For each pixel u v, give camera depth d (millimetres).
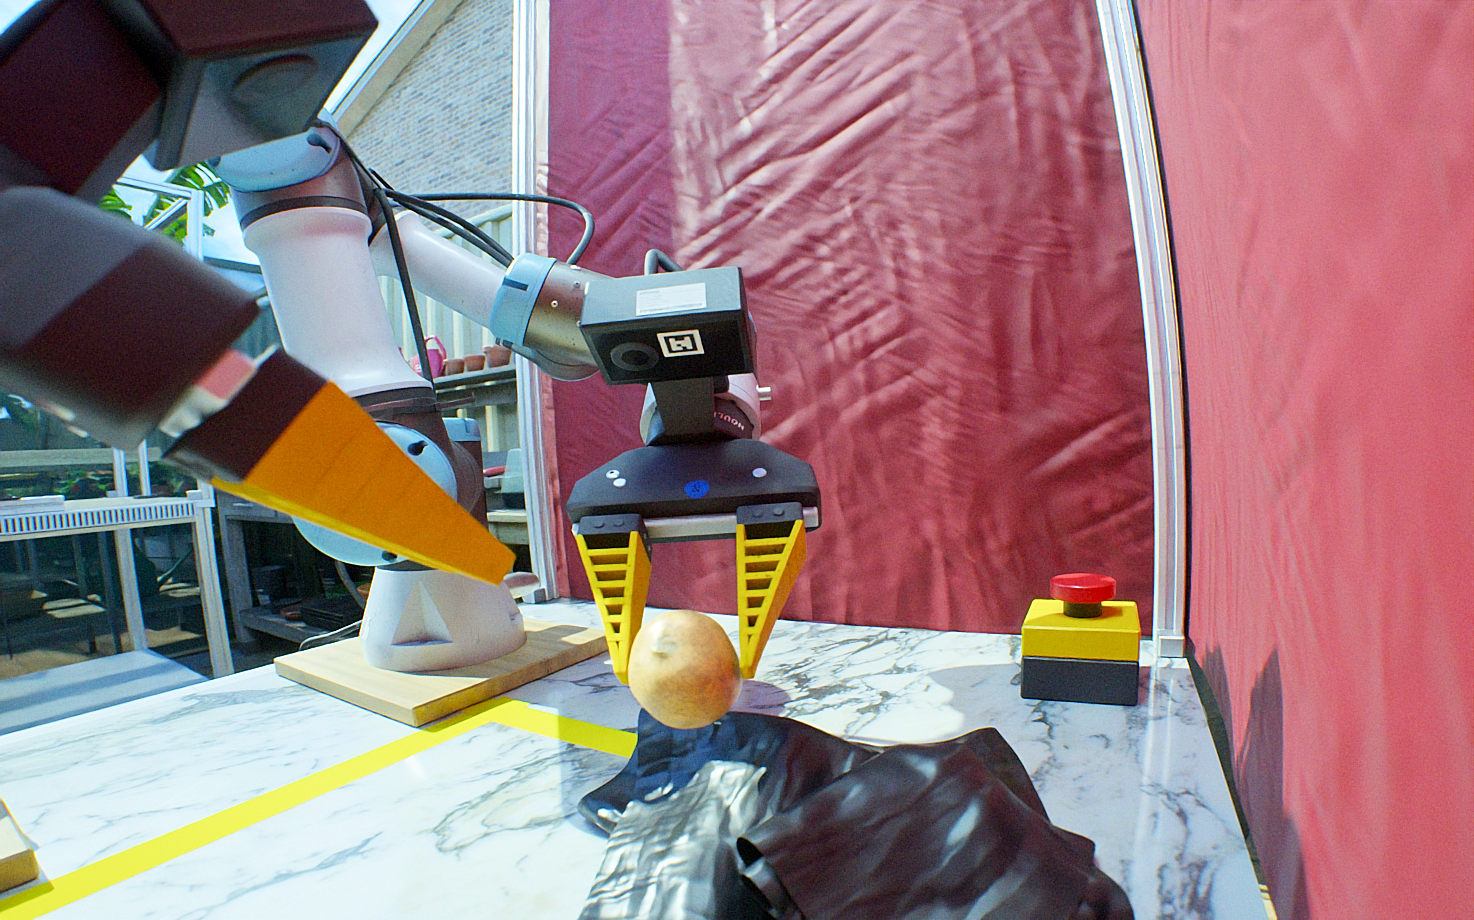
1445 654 105
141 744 330
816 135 564
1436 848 102
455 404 384
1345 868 135
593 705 409
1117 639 351
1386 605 127
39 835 234
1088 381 477
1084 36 452
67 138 102
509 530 1694
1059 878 187
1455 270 98
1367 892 124
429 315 2762
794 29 565
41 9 104
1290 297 178
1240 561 281
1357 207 129
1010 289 496
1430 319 108
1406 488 120
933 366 529
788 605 610
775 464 299
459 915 203
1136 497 468
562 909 208
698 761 260
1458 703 100
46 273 79
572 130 694
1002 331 501
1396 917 112
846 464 573
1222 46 211
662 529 292
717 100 605
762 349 604
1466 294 96
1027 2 467
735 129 600
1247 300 231
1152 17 376
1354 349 138
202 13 102
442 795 289
